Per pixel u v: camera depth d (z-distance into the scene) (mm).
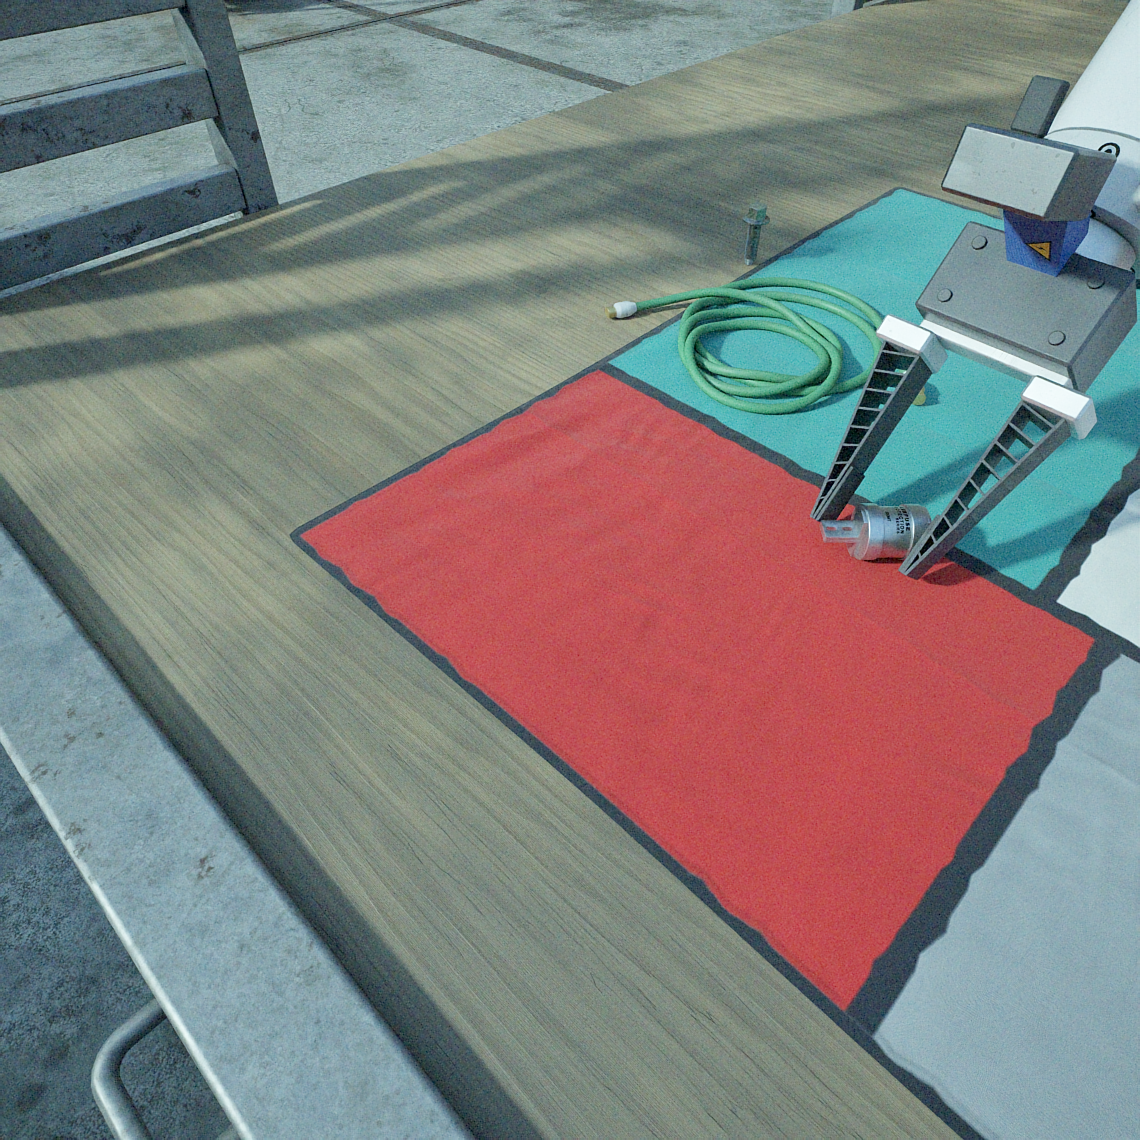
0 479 456
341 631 381
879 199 725
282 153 2183
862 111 890
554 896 296
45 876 821
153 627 382
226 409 503
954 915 291
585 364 539
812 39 1090
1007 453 358
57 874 822
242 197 699
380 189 738
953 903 294
